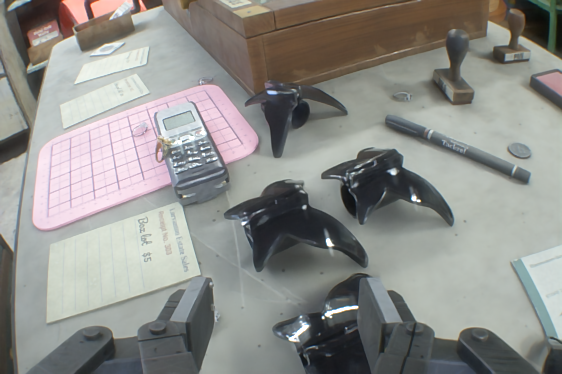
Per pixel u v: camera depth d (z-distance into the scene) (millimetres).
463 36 376
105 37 738
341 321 205
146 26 770
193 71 553
